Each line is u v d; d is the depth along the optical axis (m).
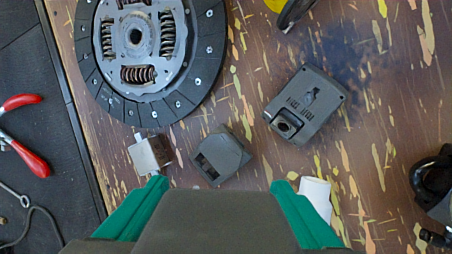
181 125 0.340
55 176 0.487
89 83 0.377
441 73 0.221
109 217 0.098
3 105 0.483
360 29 0.241
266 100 0.288
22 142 0.515
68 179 0.472
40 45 0.447
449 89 0.221
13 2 0.460
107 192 0.420
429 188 0.225
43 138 0.485
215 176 0.301
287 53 0.271
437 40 0.219
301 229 0.095
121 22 0.330
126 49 0.329
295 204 0.114
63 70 0.436
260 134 0.297
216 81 0.305
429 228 0.242
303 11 0.243
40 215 0.529
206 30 0.288
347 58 0.248
